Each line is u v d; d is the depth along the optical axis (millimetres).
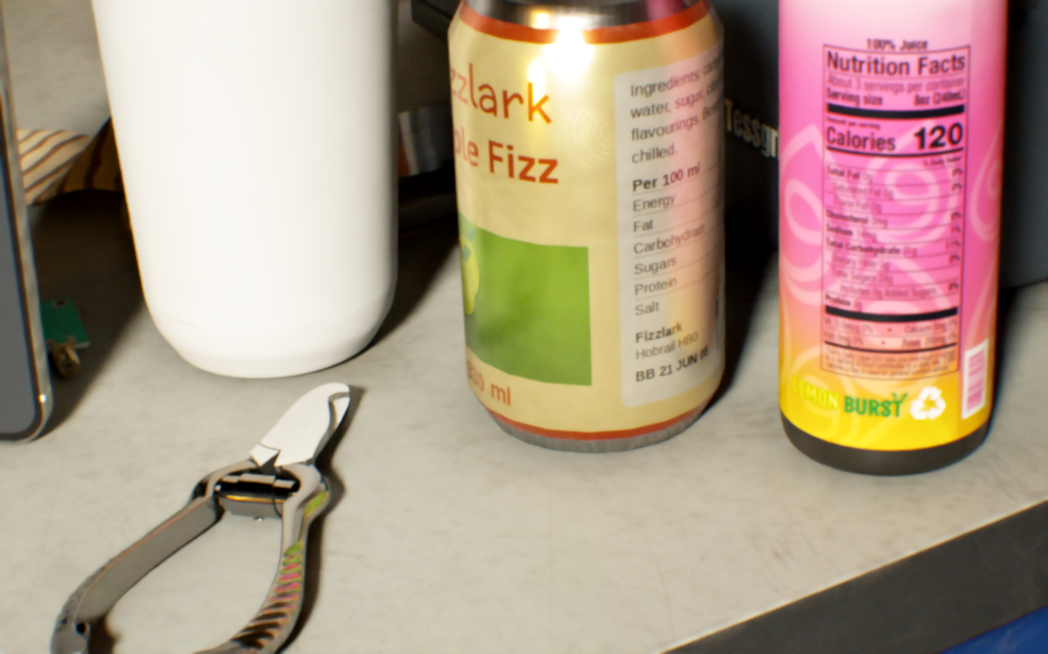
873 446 544
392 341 633
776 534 528
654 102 526
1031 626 607
